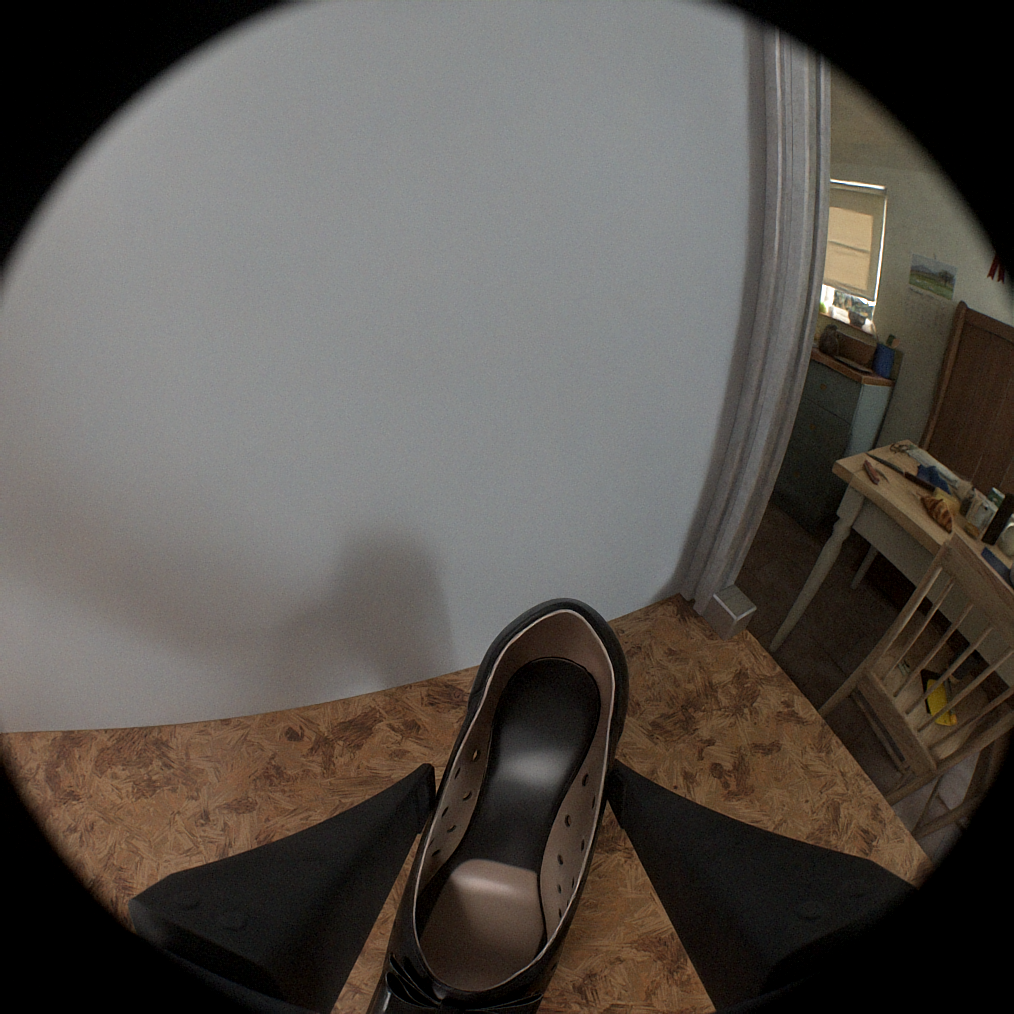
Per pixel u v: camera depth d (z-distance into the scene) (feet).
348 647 0.725
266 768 0.642
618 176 0.424
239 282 0.351
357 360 0.466
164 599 0.515
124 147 0.176
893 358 4.463
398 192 0.363
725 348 0.663
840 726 3.184
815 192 0.425
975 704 1.602
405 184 0.359
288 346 0.420
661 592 1.029
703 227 0.506
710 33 0.268
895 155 2.666
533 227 0.442
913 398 4.496
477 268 0.453
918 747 1.585
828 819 0.493
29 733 0.470
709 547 0.935
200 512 0.478
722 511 0.873
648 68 0.312
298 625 0.652
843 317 5.839
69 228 0.193
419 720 0.781
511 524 0.704
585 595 0.898
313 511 0.553
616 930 0.414
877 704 2.123
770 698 0.776
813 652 4.107
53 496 0.341
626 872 0.509
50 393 0.280
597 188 0.429
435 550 0.675
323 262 0.381
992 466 3.056
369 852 0.229
